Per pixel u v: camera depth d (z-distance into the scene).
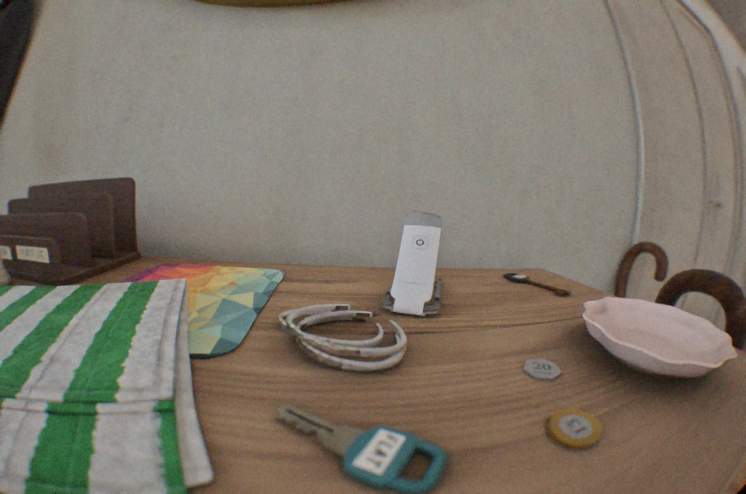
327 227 0.342
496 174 0.351
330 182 0.332
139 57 0.257
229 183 0.318
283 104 0.305
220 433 0.067
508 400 0.093
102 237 0.222
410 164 0.337
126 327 0.110
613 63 0.332
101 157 0.283
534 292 0.243
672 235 0.440
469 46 0.310
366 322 0.173
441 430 0.078
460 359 0.129
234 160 0.313
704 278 0.121
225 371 0.105
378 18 0.289
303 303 0.198
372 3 0.282
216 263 0.291
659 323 0.127
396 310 0.185
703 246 0.467
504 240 0.371
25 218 0.162
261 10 0.268
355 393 0.101
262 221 0.332
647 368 0.079
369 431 0.073
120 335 0.101
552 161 0.356
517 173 0.354
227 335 0.136
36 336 0.073
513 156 0.349
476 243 0.367
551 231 0.378
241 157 0.313
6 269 0.131
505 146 0.345
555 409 0.082
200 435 0.063
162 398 0.070
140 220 0.311
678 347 0.099
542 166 0.356
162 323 0.124
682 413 0.052
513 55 0.317
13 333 0.065
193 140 0.300
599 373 0.101
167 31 0.254
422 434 0.077
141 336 0.106
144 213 0.310
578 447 0.056
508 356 0.129
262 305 0.185
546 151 0.352
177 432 0.060
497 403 0.091
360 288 0.243
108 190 0.249
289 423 0.076
